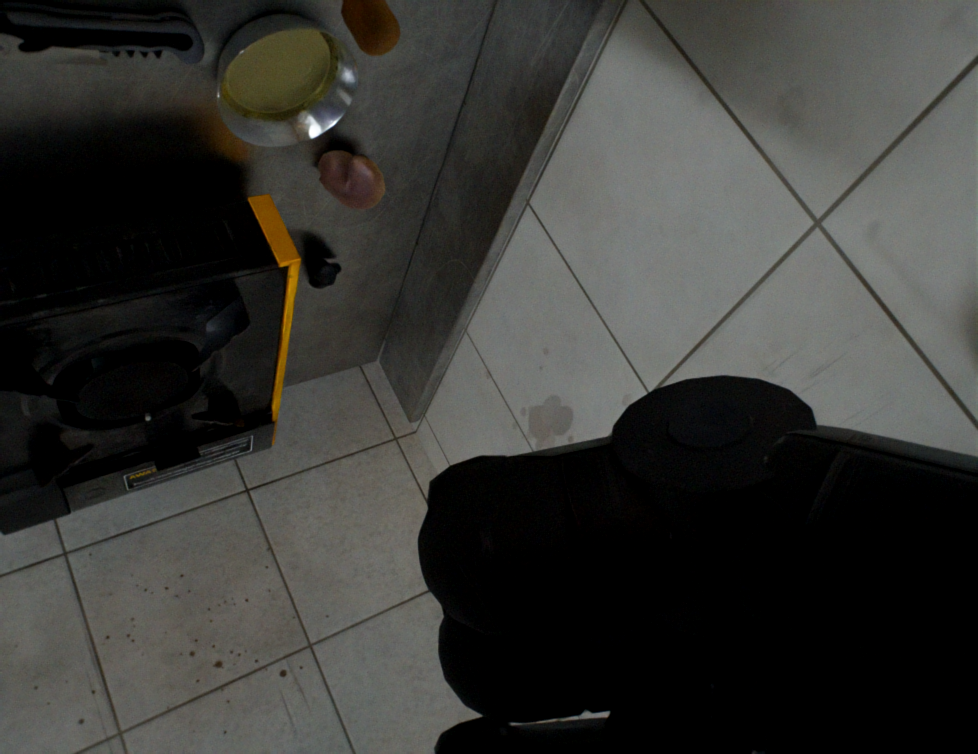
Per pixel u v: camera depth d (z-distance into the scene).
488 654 0.114
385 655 0.869
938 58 0.347
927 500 0.075
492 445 0.841
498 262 0.721
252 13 0.490
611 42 0.517
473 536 0.093
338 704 0.829
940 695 0.075
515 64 0.584
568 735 0.130
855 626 0.077
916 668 0.073
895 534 0.074
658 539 0.090
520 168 0.617
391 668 0.864
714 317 0.508
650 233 0.537
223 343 0.599
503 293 0.729
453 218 0.734
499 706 0.115
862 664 0.079
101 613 0.804
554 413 0.713
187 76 0.507
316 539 0.911
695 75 0.465
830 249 0.421
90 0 0.434
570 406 0.686
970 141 0.346
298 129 0.565
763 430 0.091
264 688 0.815
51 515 0.736
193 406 0.716
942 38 0.344
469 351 0.824
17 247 0.523
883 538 0.075
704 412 0.096
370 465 0.979
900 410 0.413
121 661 0.788
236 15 0.486
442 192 0.738
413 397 0.948
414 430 1.023
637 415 0.100
